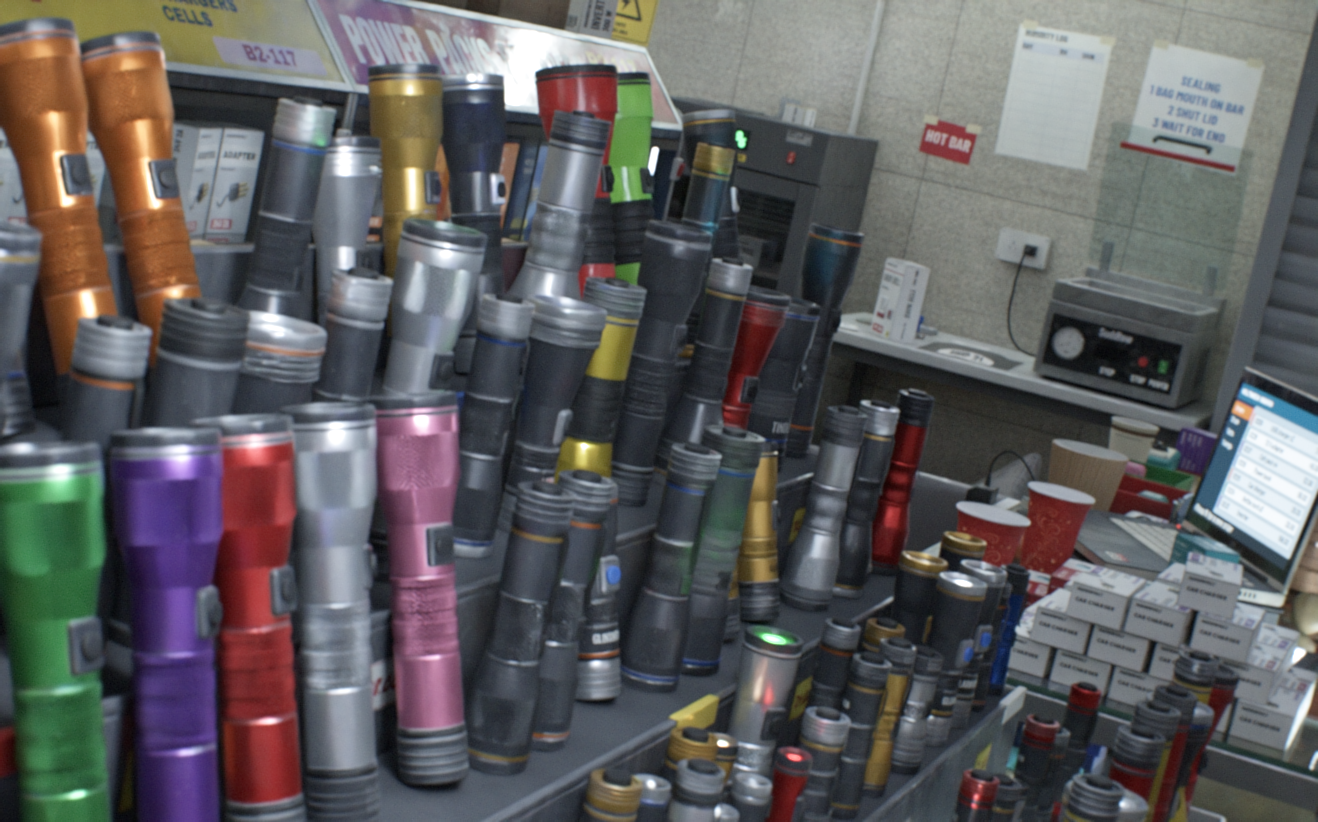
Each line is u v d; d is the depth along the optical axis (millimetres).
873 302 6304
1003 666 1600
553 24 4133
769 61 6371
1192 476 3495
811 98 6332
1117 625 2113
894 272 5738
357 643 901
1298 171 5309
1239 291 5921
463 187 1268
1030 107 6097
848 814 1262
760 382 1537
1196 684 1460
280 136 1034
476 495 1129
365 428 895
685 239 1314
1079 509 2571
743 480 1236
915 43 6207
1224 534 2797
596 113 1401
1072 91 6050
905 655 1298
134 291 982
